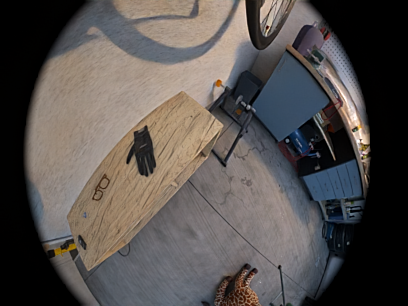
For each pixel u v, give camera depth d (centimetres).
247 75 96.7
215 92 82.0
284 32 38.4
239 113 100.8
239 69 81.0
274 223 69.9
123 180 30.8
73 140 15.2
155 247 56.8
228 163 87.2
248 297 26.8
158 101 42.1
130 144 36.0
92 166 27.5
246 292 31.3
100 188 27.7
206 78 57.1
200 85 58.5
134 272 43.5
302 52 29.4
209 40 32.9
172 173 34.2
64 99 7.8
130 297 29.9
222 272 52.8
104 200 26.5
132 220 26.5
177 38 23.7
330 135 49.4
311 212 73.6
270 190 81.9
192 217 69.3
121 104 26.9
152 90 34.9
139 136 37.1
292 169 94.3
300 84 41.9
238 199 77.0
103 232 21.8
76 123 14.3
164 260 53.6
